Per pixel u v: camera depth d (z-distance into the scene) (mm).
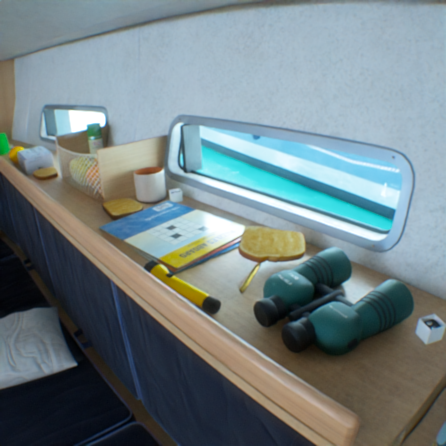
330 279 615
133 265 654
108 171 1043
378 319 503
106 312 945
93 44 1394
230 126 940
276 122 848
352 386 451
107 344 1033
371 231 719
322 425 379
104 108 1406
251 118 899
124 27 1208
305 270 609
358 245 713
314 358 503
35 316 1272
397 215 650
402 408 407
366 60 650
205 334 513
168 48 1066
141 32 1144
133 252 803
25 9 845
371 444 368
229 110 949
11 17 929
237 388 549
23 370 1074
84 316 1136
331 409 367
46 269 1449
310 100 772
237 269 724
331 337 481
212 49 940
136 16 941
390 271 672
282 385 413
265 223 896
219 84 955
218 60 935
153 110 1181
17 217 1659
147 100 1203
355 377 464
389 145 656
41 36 1232
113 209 986
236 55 888
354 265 712
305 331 494
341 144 724
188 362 649
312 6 700
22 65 1995
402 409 405
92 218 979
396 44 595
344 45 675
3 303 1507
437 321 514
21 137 2107
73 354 1243
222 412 605
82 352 1261
